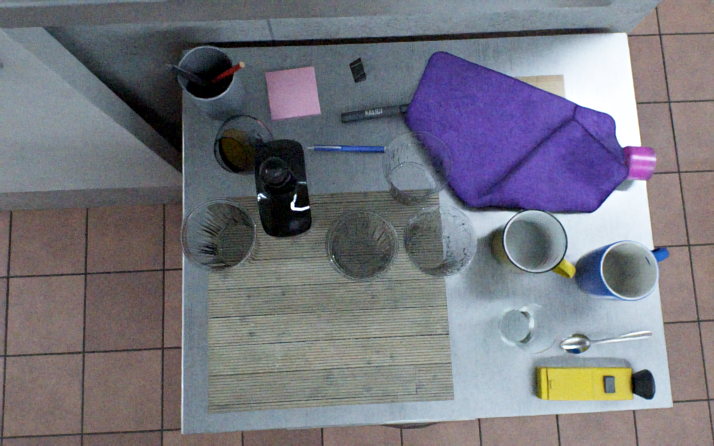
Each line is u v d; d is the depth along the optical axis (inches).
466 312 34.14
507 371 33.66
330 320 33.87
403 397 33.26
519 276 34.53
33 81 29.93
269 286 34.12
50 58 28.70
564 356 33.85
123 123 37.92
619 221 35.16
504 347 33.87
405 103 36.11
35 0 14.12
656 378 33.74
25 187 53.03
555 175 34.98
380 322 33.90
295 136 35.66
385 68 36.45
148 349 61.84
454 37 38.40
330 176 35.30
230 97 32.99
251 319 33.80
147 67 40.85
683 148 66.27
